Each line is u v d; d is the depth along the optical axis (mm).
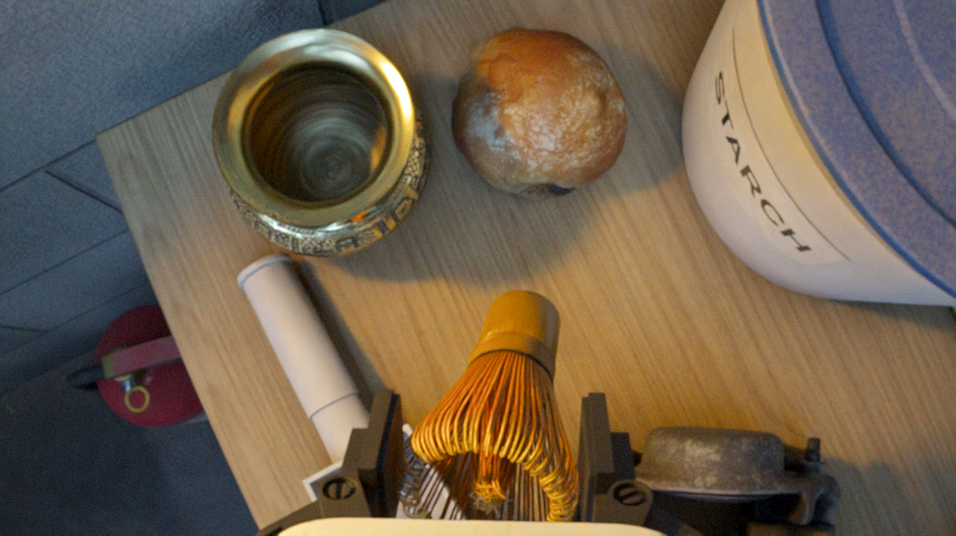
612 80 487
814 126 283
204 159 512
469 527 196
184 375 983
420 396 503
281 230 445
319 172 506
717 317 516
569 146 468
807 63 285
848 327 519
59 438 1339
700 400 510
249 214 449
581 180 491
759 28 314
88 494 1332
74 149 631
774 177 370
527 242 515
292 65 429
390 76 422
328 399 461
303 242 448
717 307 517
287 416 498
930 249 281
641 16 534
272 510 492
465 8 529
